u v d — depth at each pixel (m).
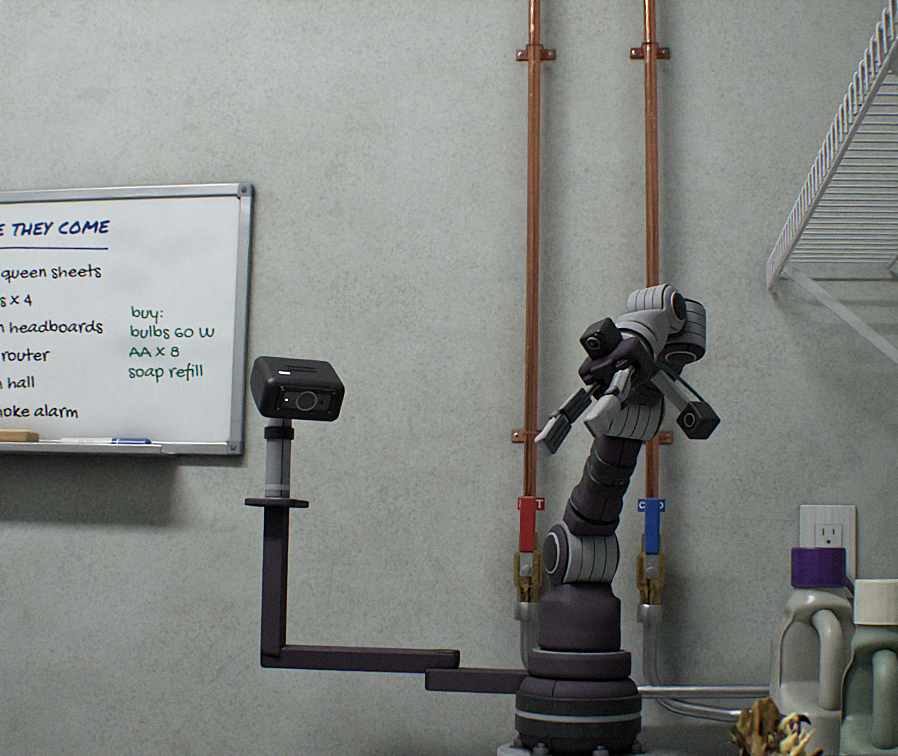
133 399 1.781
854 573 1.625
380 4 1.803
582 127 1.743
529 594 1.641
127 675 1.748
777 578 1.643
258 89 1.814
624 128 1.735
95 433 1.784
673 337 1.176
